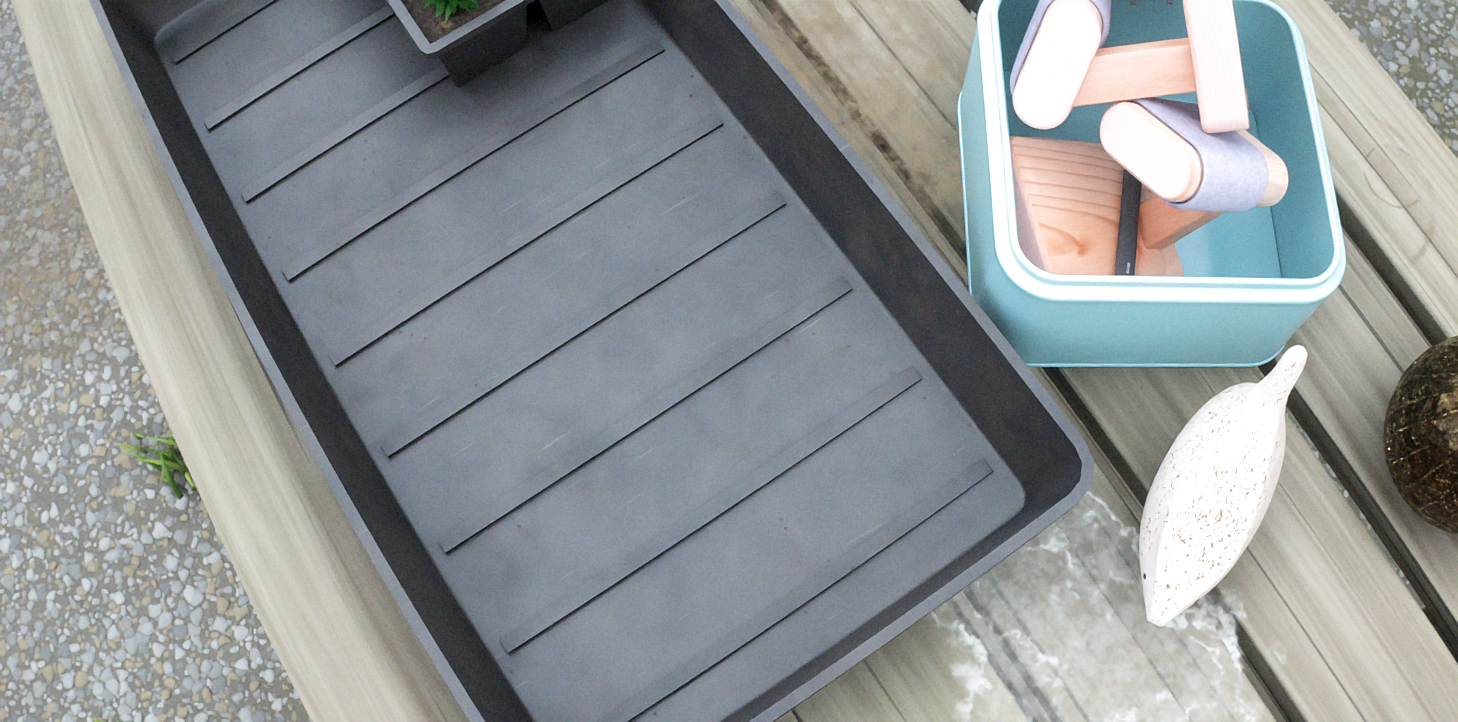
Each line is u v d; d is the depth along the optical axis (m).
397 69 0.727
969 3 0.762
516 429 0.652
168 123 0.675
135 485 1.446
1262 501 0.565
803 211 0.692
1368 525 1.414
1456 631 0.615
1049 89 0.584
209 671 1.369
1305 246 0.642
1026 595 0.623
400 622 0.620
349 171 0.705
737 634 0.614
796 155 0.677
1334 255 0.584
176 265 0.689
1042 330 0.619
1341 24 0.739
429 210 0.695
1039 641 0.615
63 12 0.755
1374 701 0.598
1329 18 0.740
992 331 0.604
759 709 0.561
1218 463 0.563
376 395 0.659
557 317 0.673
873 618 0.616
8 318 1.524
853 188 0.644
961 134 0.706
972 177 0.667
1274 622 0.614
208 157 0.709
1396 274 0.686
